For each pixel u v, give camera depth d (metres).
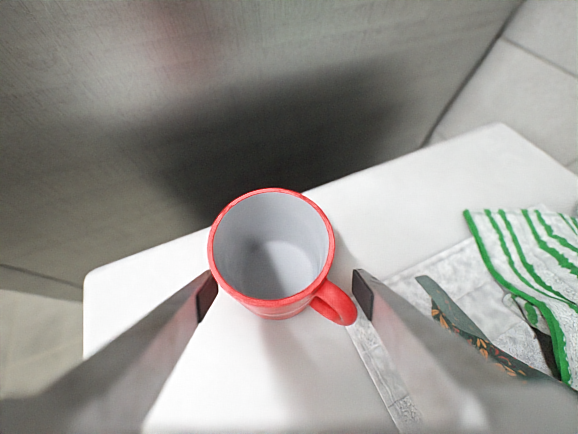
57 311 0.986
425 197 0.269
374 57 0.316
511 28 0.376
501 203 0.266
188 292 0.116
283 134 0.362
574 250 0.204
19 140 0.223
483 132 0.328
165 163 0.314
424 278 0.213
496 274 0.210
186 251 0.232
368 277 0.135
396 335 0.095
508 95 0.411
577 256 0.198
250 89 0.279
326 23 0.253
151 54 0.211
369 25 0.276
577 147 0.356
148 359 0.077
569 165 0.372
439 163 0.297
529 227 0.241
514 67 0.390
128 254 0.450
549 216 0.247
